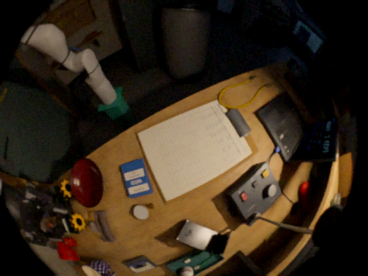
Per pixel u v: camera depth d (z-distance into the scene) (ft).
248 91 1.316
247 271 0.500
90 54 0.955
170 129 1.141
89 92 4.292
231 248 0.711
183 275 0.516
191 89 4.409
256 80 1.402
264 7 3.305
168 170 1.013
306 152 0.707
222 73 4.759
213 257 0.680
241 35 7.008
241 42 6.304
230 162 1.015
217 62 5.067
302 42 5.837
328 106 1.032
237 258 0.639
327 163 0.679
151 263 0.657
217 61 5.100
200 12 1.780
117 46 3.946
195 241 0.690
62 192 0.743
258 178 0.831
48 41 0.284
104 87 1.492
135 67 5.013
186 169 1.012
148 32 3.100
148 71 4.883
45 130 1.864
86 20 1.827
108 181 0.993
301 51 7.494
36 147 1.347
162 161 1.041
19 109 0.774
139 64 4.277
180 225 0.851
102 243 0.732
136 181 0.967
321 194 0.514
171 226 0.849
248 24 6.037
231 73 4.779
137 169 1.004
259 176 0.836
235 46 5.913
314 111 1.080
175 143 1.093
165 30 2.492
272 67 1.589
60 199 0.708
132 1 1.623
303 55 7.628
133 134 1.151
